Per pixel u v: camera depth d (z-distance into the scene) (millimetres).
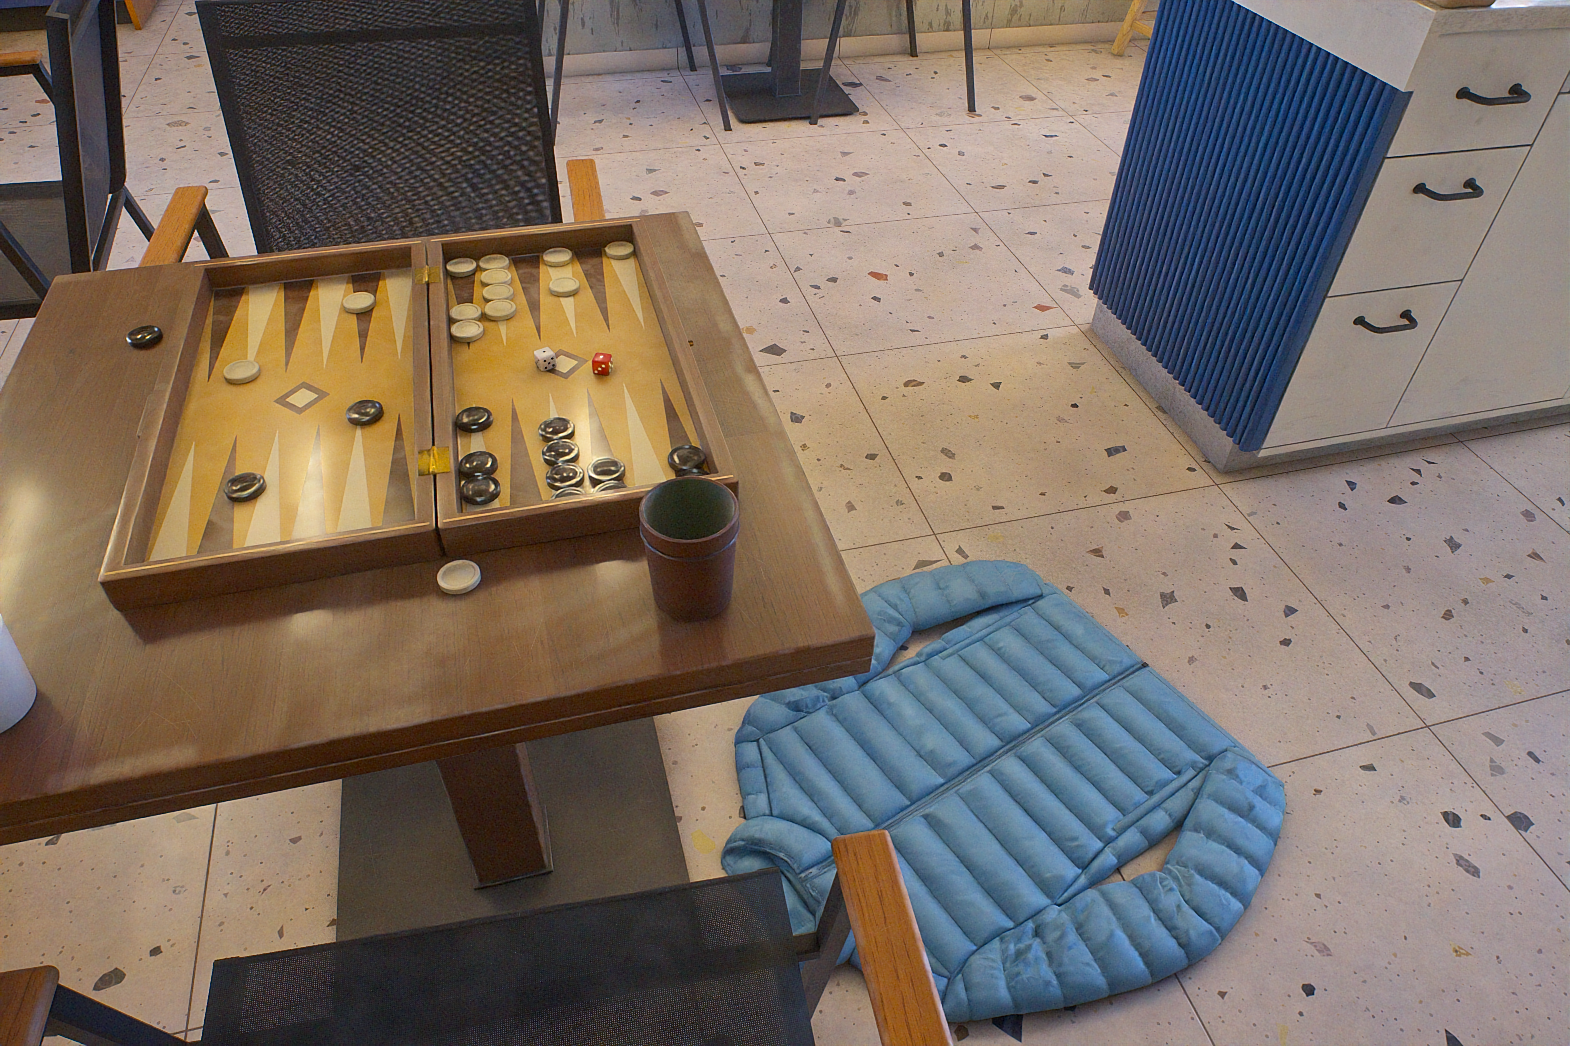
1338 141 1607
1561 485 2063
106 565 720
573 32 3481
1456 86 1514
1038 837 1416
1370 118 1540
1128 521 1945
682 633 732
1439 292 1801
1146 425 2170
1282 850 1443
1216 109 1867
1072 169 3113
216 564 725
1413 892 1400
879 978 647
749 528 814
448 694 686
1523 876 1421
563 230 1104
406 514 804
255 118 1511
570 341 989
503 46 1541
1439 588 1836
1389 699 1647
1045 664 1643
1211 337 1982
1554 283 1868
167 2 4072
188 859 1385
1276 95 1712
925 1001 637
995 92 3567
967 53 3284
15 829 635
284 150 1539
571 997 831
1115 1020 1265
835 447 2084
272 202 1565
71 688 680
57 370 945
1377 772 1543
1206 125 1896
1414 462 2104
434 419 854
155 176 2911
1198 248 1986
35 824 637
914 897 1344
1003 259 2683
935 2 3743
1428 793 1518
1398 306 1796
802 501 839
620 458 862
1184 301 2046
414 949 848
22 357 958
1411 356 1895
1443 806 1502
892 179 3021
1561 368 2046
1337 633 1749
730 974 891
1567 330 1970
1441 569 1873
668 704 727
